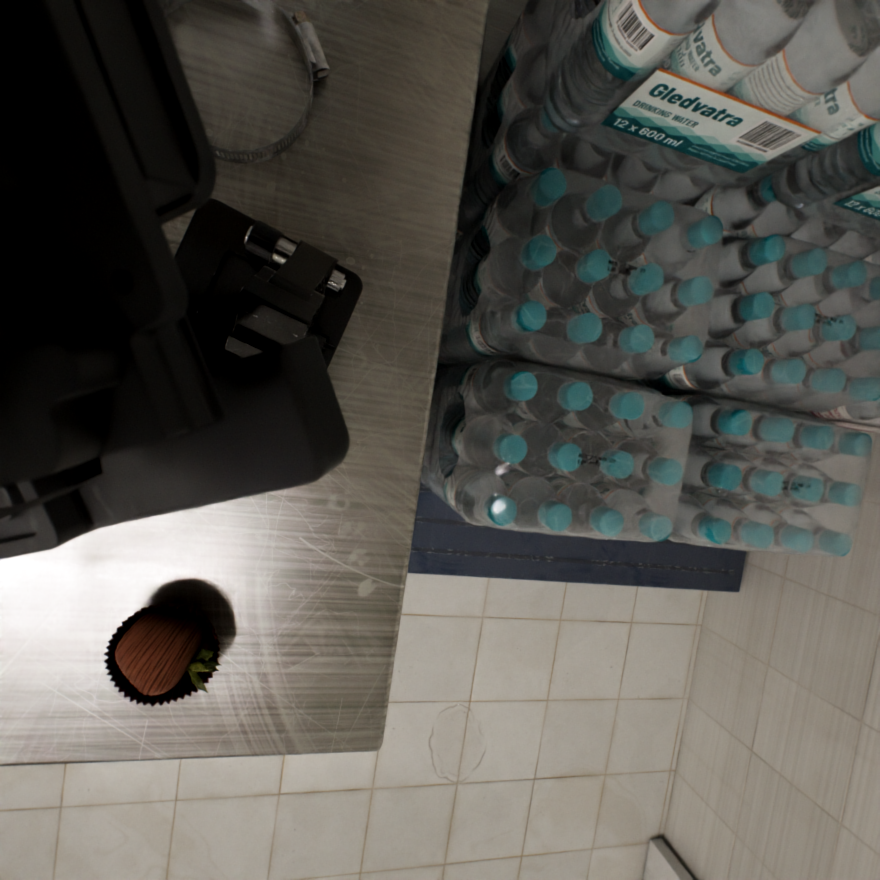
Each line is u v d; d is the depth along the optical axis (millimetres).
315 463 74
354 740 294
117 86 53
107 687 257
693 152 480
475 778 1223
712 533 593
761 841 1121
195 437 79
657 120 441
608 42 380
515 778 1253
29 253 55
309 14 252
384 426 281
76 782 991
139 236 50
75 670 253
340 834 1146
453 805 1215
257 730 279
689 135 455
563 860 1314
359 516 283
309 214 261
